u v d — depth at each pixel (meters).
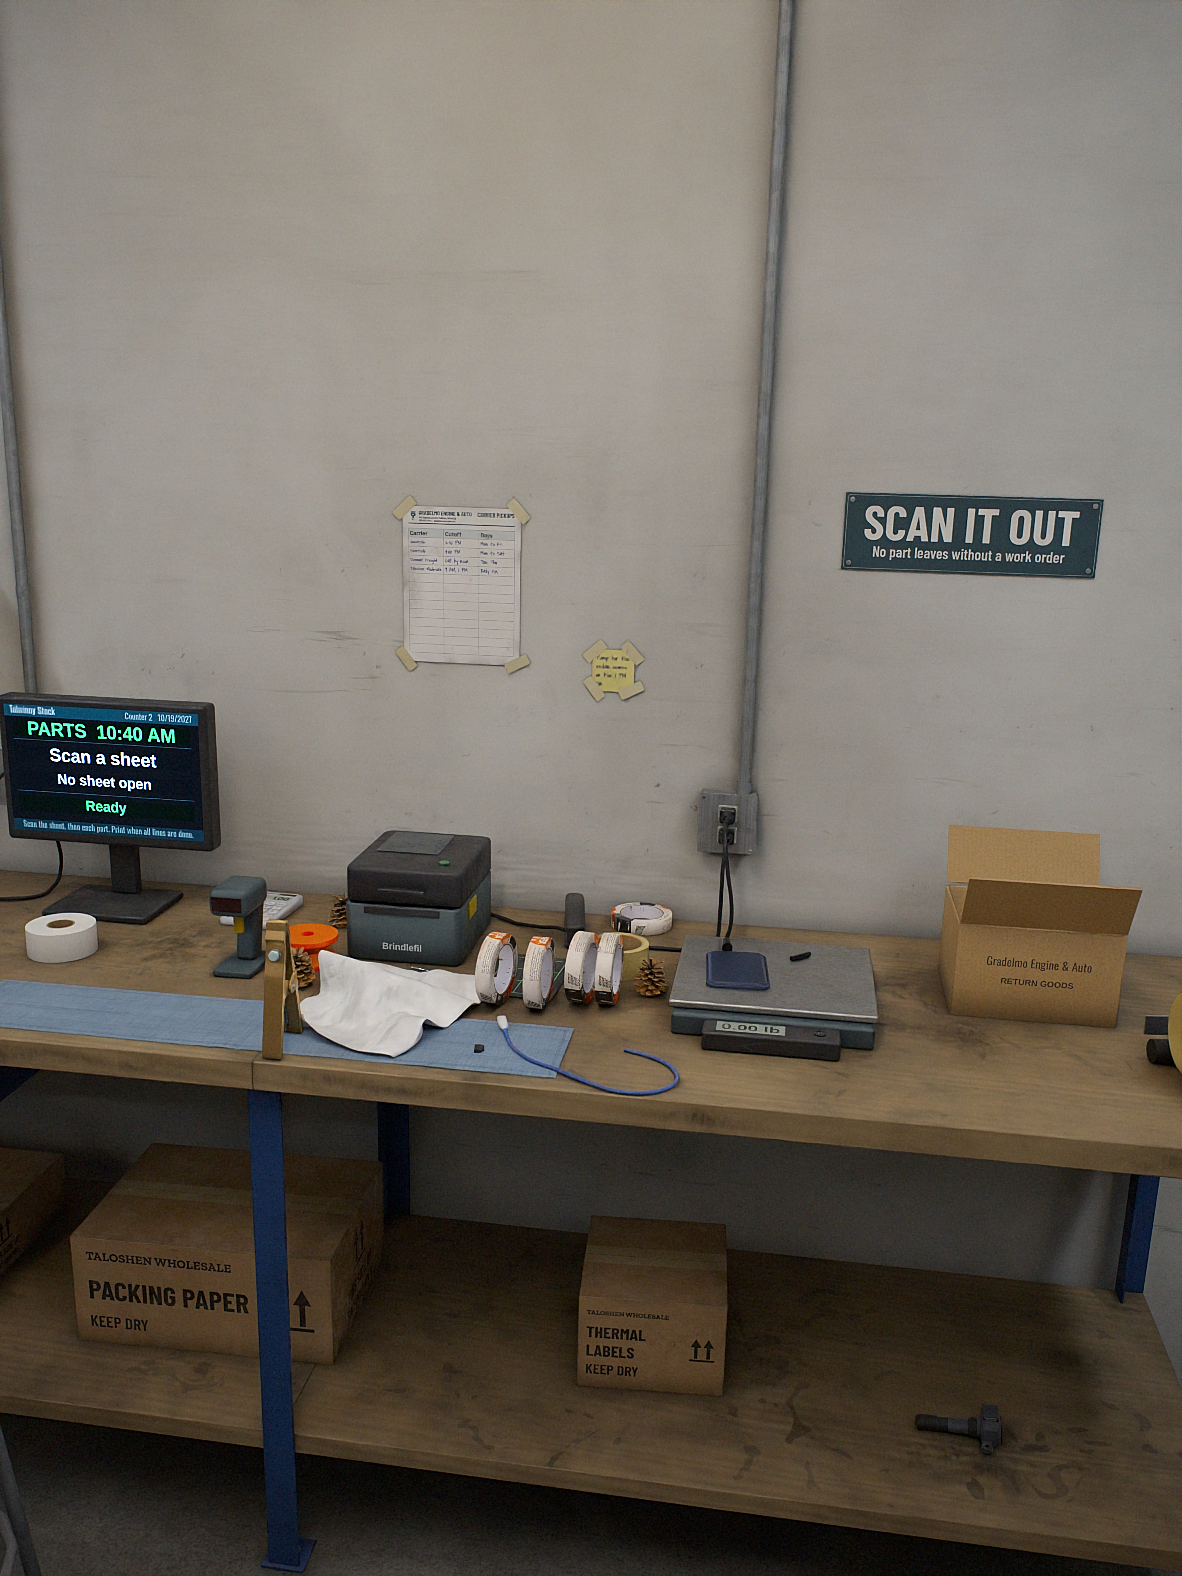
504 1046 1.947
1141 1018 2.105
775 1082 1.860
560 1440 2.086
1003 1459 2.070
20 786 2.454
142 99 2.293
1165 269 2.120
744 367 2.251
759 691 2.381
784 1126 1.786
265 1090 1.893
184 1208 2.331
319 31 2.223
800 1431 2.118
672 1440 2.092
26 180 2.356
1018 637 2.291
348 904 2.244
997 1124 1.758
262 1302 2.028
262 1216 1.990
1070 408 2.190
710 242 2.211
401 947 2.246
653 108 2.175
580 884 2.522
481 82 2.205
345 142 2.260
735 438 2.282
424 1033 1.983
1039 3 2.056
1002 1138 1.743
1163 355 2.150
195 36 2.255
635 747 2.441
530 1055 1.918
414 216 2.272
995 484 2.237
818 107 2.138
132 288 2.375
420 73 2.215
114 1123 2.810
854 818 2.412
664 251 2.226
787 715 2.384
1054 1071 1.915
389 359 2.337
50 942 2.210
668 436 2.298
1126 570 2.239
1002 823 2.373
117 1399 2.152
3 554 2.535
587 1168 2.667
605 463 2.325
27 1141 2.854
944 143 2.123
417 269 2.293
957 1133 1.751
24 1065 1.944
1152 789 2.320
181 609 2.508
